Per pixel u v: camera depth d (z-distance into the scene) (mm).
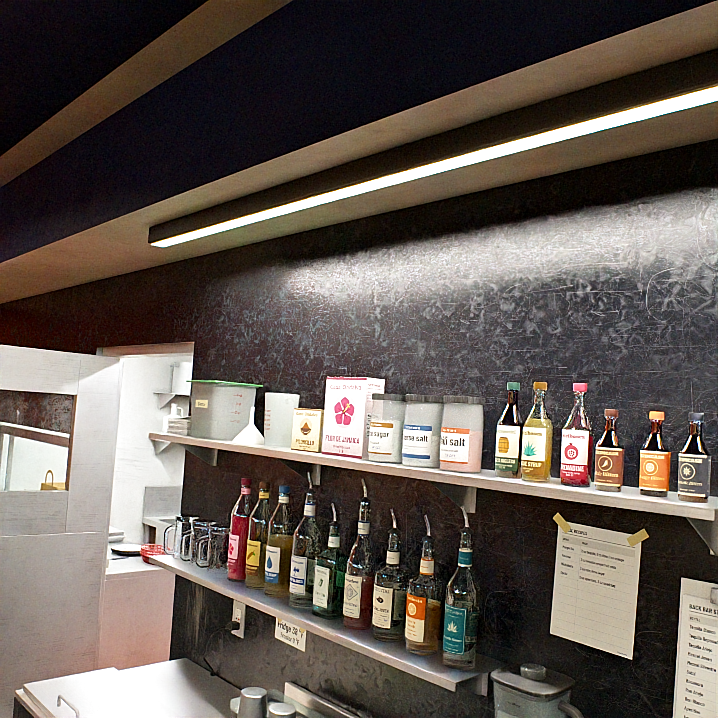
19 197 3127
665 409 1392
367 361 2036
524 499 1608
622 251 1493
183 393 5631
